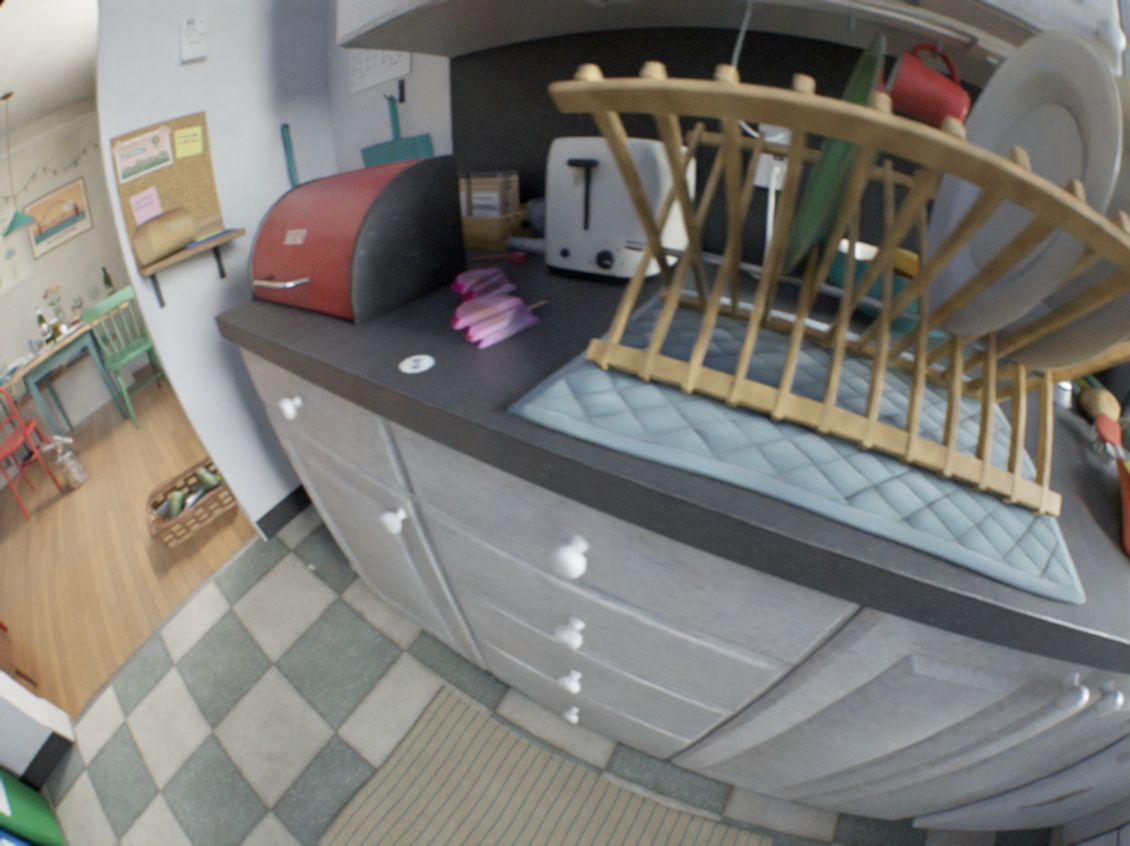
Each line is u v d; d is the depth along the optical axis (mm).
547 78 628
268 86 669
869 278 226
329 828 533
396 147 805
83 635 649
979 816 298
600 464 241
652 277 513
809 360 358
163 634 801
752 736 420
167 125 474
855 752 341
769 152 335
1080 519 182
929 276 187
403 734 772
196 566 1040
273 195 862
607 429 259
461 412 280
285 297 468
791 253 282
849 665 260
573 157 430
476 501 373
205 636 849
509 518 360
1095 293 101
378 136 877
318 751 688
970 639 187
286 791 579
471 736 785
